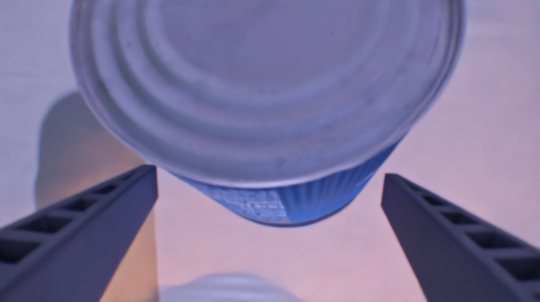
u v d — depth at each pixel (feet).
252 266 0.882
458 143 0.877
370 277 0.910
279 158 0.228
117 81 0.255
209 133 0.238
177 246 0.861
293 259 0.887
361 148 0.228
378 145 0.228
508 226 0.924
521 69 0.863
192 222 0.855
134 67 0.255
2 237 0.186
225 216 0.859
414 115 0.231
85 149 0.812
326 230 0.882
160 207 0.844
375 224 0.890
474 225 0.230
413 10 0.249
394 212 0.325
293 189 0.247
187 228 0.856
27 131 0.795
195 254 0.867
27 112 0.789
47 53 0.774
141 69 0.255
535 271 0.187
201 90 0.246
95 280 0.227
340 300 0.914
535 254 0.188
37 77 0.780
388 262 0.908
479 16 0.835
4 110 0.783
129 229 0.289
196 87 0.246
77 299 0.202
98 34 0.267
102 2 0.275
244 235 0.869
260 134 0.235
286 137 0.233
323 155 0.228
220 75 0.250
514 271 0.188
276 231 0.873
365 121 0.231
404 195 0.303
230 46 0.255
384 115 0.230
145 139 0.241
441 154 0.878
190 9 0.267
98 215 0.233
